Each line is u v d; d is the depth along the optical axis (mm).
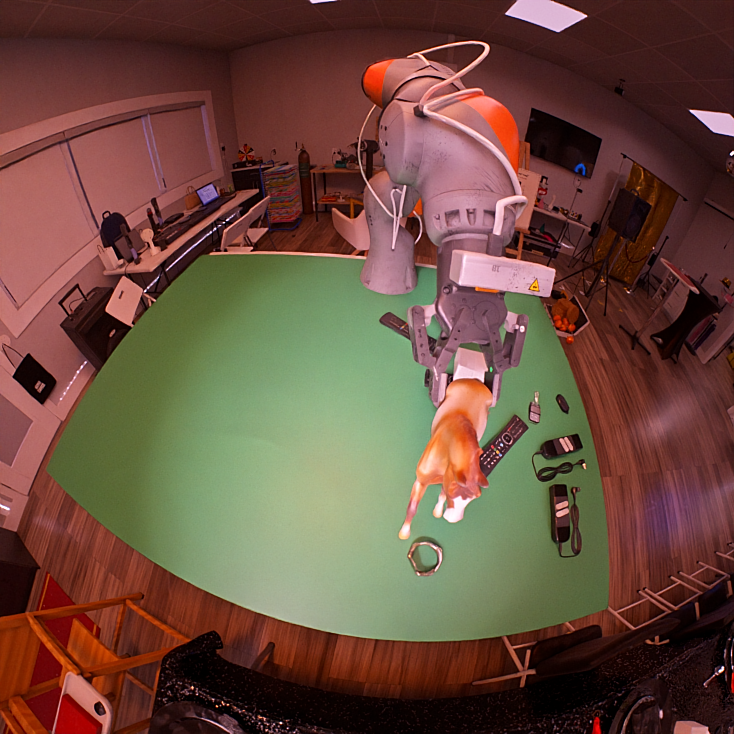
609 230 2581
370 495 541
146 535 429
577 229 3096
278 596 391
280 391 714
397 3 959
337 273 1091
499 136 177
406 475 570
